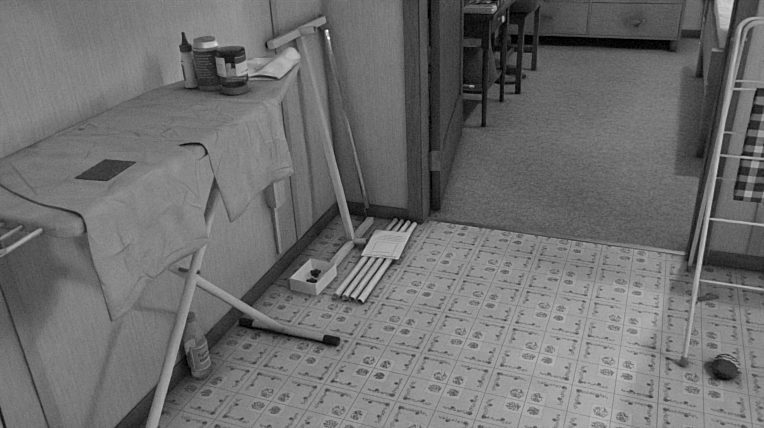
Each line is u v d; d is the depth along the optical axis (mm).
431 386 2046
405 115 2749
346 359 2172
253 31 2249
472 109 4214
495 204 3075
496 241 2784
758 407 1923
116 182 1248
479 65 3961
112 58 1690
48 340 1621
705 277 2494
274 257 2579
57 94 1551
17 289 1513
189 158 1368
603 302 2384
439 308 2393
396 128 2789
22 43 1452
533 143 3687
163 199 1305
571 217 2936
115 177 1274
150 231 1287
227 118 1530
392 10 2578
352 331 2298
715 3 3979
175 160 1337
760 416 1894
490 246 2751
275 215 2517
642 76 4640
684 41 5376
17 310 1521
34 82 1491
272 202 2462
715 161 1951
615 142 3648
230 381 2106
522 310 2362
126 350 1877
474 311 2368
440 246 2768
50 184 1260
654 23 5071
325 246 2808
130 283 1234
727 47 2234
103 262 1177
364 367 2135
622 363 2103
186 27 1933
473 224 2913
